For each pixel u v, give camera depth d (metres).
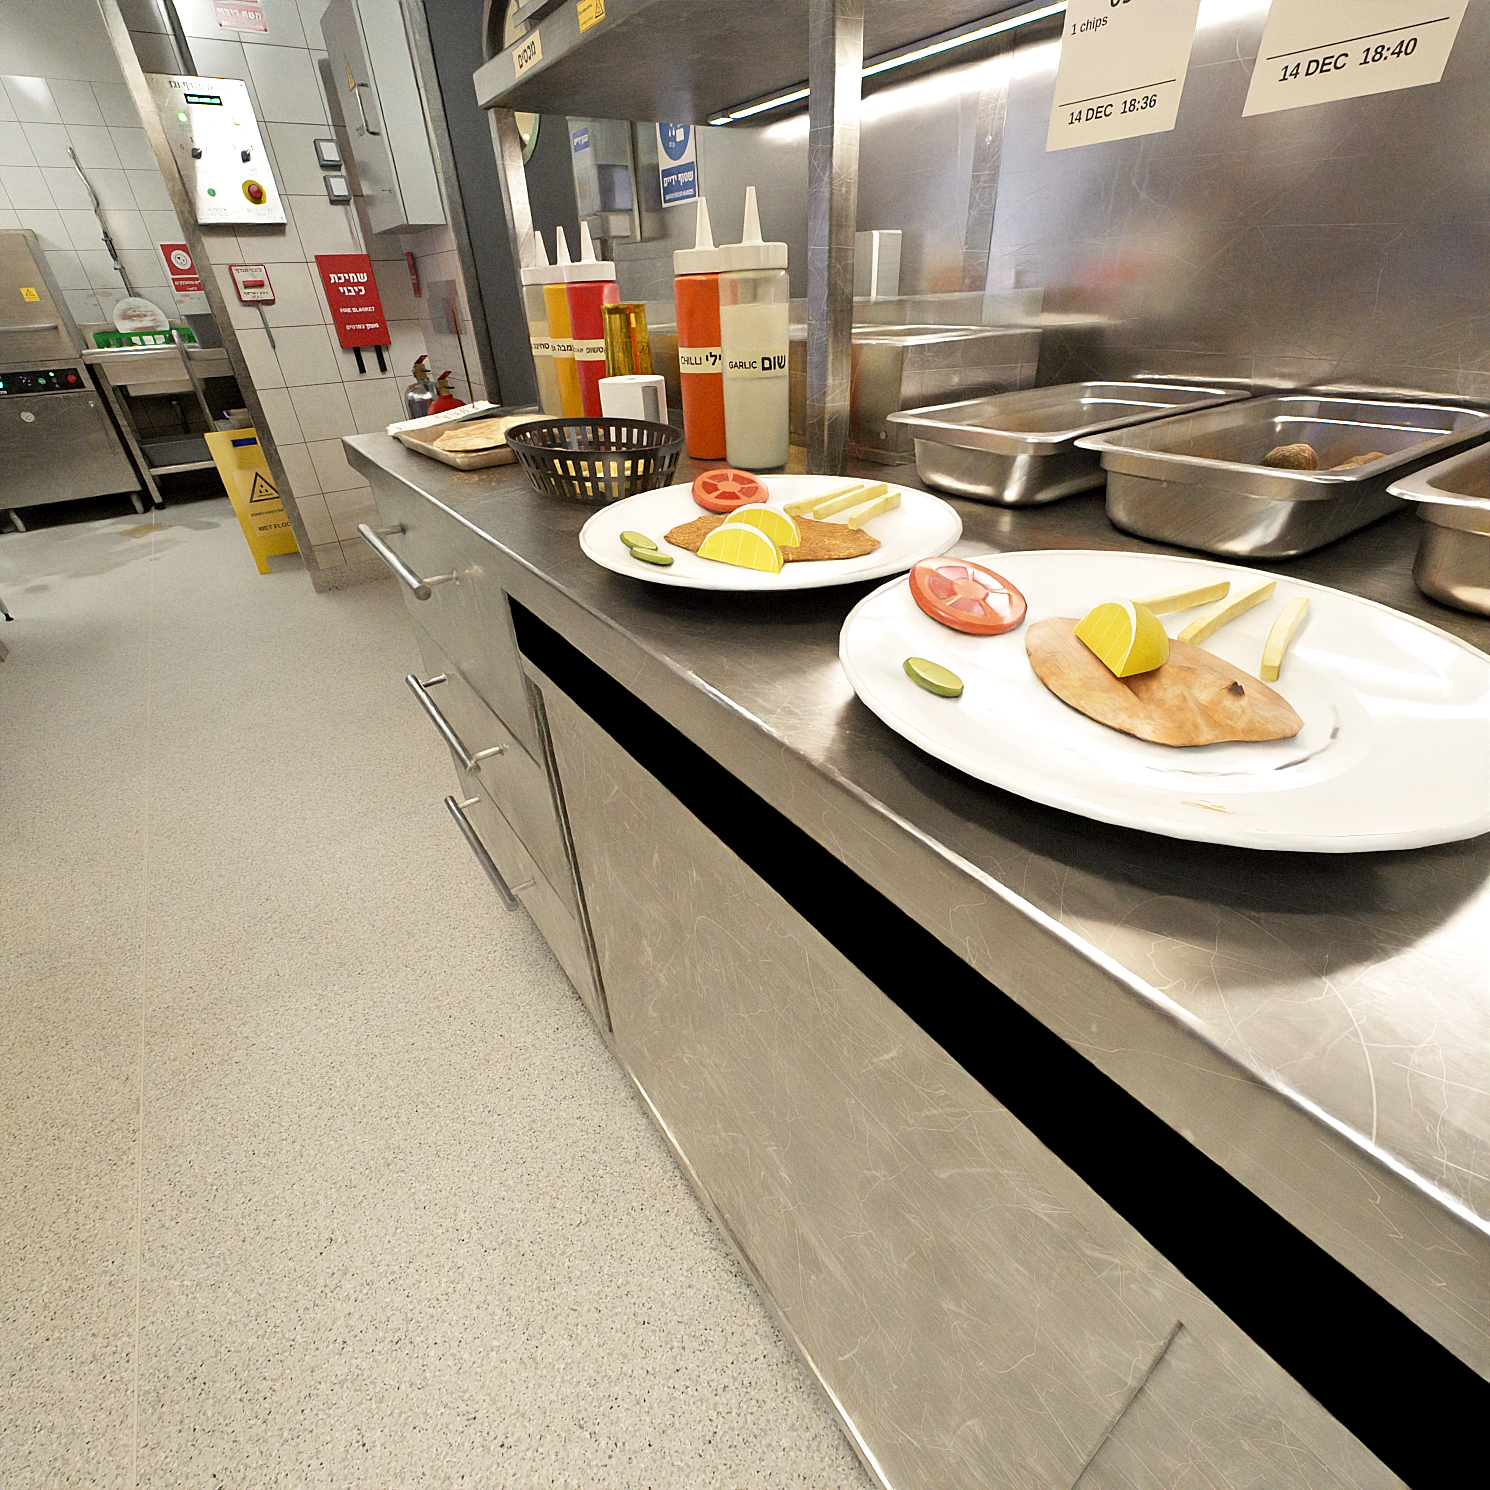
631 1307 0.900
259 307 2.638
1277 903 0.226
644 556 0.479
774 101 1.001
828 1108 0.467
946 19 0.741
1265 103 0.359
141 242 4.538
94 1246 0.983
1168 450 0.577
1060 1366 0.342
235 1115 1.134
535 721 0.758
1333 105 0.604
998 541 0.540
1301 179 0.636
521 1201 1.010
